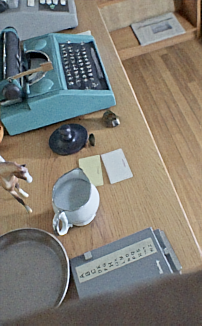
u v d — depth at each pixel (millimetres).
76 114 886
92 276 598
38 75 946
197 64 2127
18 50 992
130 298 145
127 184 735
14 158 861
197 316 135
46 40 1008
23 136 907
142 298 144
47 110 858
